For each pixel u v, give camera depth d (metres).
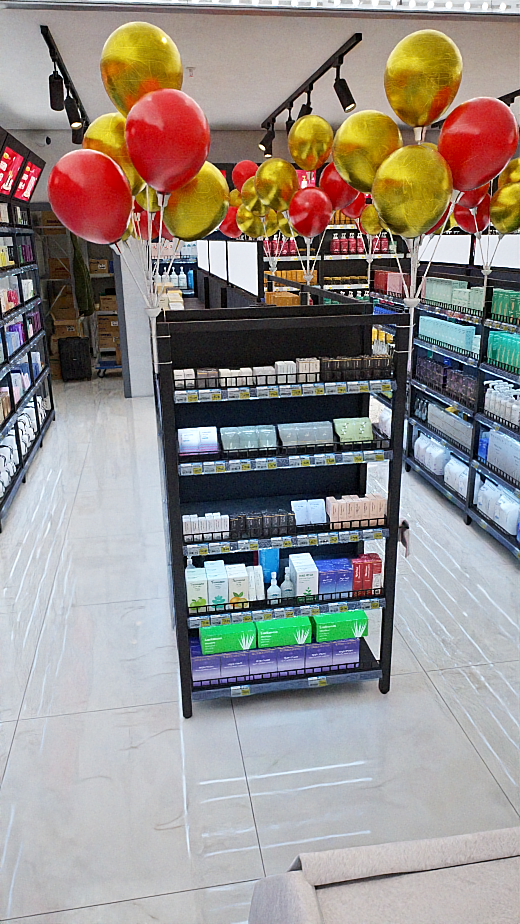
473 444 3.896
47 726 2.460
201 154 1.704
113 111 5.692
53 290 10.163
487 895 0.995
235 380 2.111
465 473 4.167
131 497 4.619
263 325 2.060
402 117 1.958
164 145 1.644
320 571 2.402
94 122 1.914
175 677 2.719
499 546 3.789
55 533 4.077
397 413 2.222
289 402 2.553
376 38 3.722
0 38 3.578
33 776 2.232
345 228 6.877
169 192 1.786
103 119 1.899
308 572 2.395
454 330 4.098
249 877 1.865
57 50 3.774
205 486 2.608
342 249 6.995
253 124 6.504
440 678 2.679
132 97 1.762
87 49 3.819
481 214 3.542
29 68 4.213
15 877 1.879
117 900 1.807
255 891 1.126
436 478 4.482
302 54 4.020
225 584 2.359
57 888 1.844
